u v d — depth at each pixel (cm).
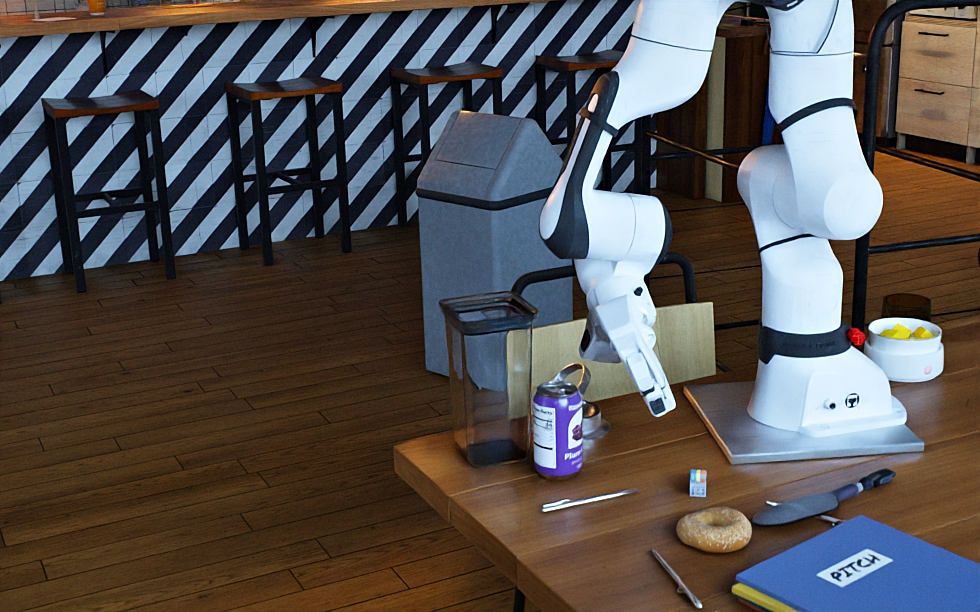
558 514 164.0
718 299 495.9
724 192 646.1
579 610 141.8
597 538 157.6
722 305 488.8
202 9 538.4
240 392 415.0
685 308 240.9
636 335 166.8
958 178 689.0
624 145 625.3
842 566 143.5
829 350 181.8
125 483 351.6
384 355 445.1
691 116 648.2
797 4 166.0
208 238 583.7
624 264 180.2
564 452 171.7
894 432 182.3
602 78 172.7
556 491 170.3
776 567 143.7
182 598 292.4
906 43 749.4
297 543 316.0
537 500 167.9
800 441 180.2
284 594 292.8
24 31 492.9
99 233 561.2
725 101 633.7
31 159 540.8
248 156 582.6
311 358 444.2
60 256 556.2
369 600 289.3
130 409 403.6
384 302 503.9
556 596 145.4
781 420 184.4
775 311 182.4
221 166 578.1
